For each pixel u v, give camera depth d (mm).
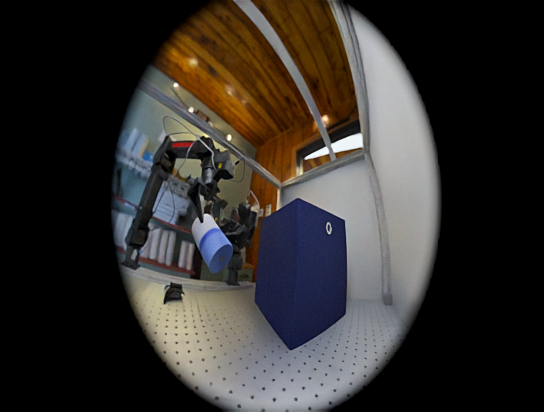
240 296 441
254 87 1128
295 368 131
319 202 737
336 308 282
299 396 77
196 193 257
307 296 236
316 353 163
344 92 864
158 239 681
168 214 763
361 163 570
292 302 220
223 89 1181
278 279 294
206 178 292
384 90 159
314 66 773
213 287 423
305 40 600
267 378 109
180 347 102
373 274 388
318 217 320
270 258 368
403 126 131
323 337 212
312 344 193
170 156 340
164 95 319
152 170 270
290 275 251
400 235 227
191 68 862
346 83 779
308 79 905
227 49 736
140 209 225
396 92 115
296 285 229
